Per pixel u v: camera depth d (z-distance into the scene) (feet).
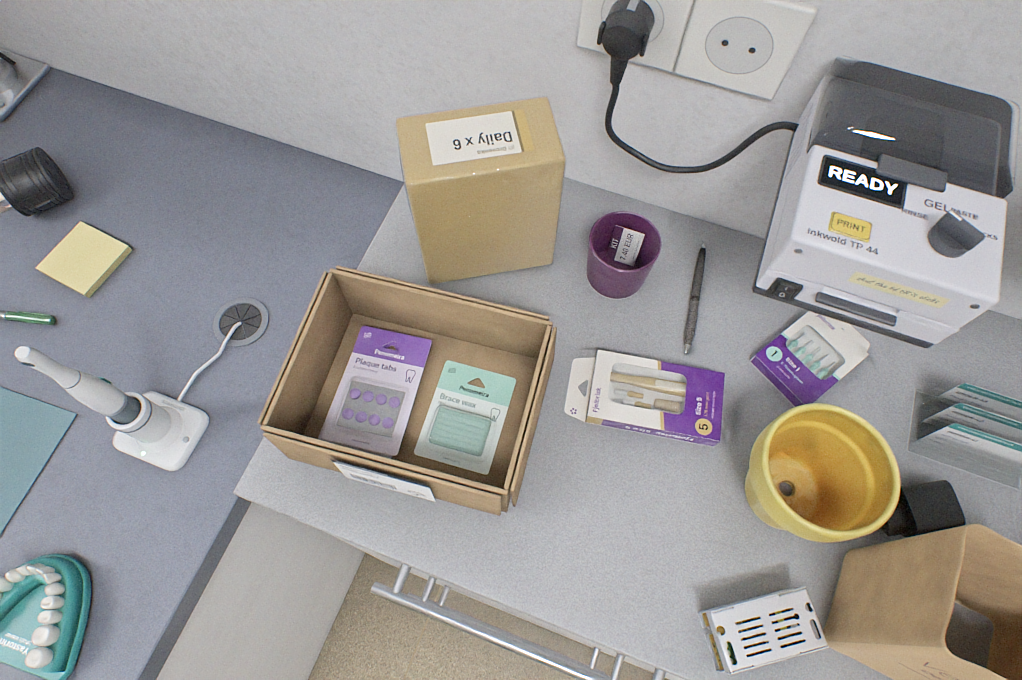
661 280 2.156
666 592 1.759
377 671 4.177
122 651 2.004
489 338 1.967
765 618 1.627
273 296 2.515
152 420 2.113
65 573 2.012
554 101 2.032
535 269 2.166
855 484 1.708
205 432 2.290
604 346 2.055
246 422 2.308
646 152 2.082
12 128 2.832
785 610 1.680
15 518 2.161
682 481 1.883
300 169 2.765
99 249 2.551
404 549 1.795
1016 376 2.033
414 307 1.903
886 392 2.005
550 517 1.836
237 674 2.945
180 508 2.182
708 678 1.676
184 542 2.138
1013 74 1.451
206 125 2.855
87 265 2.521
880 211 1.352
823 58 1.582
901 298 1.361
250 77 2.503
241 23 2.246
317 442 1.631
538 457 1.906
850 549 1.812
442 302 1.822
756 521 1.840
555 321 2.088
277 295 2.517
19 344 2.417
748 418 1.964
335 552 3.771
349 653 4.217
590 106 1.996
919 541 1.470
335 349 1.995
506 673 4.183
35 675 1.944
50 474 2.222
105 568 2.102
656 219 2.255
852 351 2.006
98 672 1.980
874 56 1.531
